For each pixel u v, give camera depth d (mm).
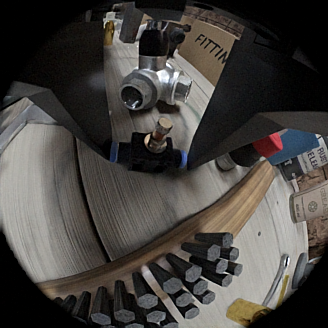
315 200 110
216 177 113
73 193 66
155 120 113
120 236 67
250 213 82
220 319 51
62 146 73
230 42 133
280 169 190
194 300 59
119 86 117
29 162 56
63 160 70
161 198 87
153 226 77
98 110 53
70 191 65
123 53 159
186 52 221
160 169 87
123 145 70
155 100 98
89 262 52
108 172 80
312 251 154
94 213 66
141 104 94
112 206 73
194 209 92
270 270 93
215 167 118
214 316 53
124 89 86
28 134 61
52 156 67
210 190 105
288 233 135
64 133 76
